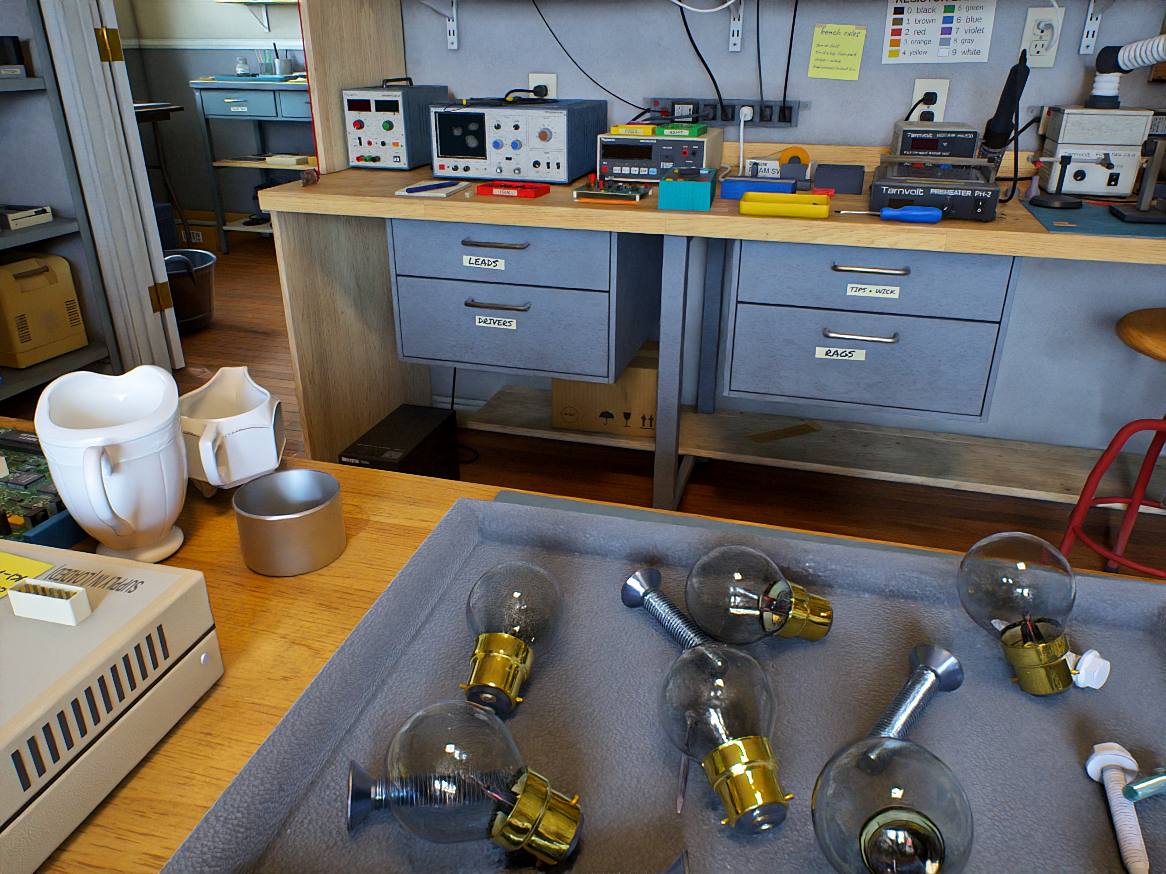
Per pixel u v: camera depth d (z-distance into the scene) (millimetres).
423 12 2160
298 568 520
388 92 1901
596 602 441
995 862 302
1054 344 2063
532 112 1742
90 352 2753
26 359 2599
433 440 2100
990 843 310
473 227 1662
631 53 2064
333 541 532
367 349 2178
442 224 1677
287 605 495
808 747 351
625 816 320
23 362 2592
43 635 364
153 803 367
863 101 1969
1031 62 1847
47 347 2658
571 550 480
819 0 1913
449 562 450
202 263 3552
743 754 310
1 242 2408
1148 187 1441
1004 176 1931
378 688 381
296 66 4639
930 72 1910
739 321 1592
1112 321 2008
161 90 4916
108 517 468
